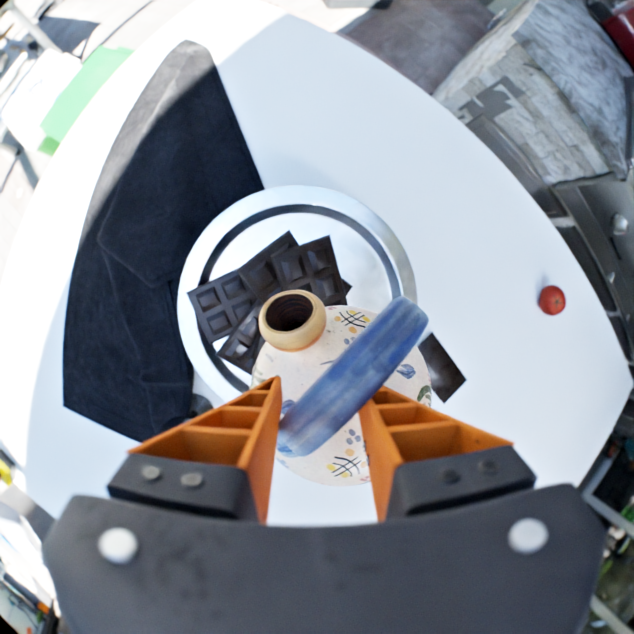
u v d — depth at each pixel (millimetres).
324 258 293
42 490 394
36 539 604
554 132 487
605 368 643
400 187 452
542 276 532
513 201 495
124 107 345
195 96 363
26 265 346
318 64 396
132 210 369
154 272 383
